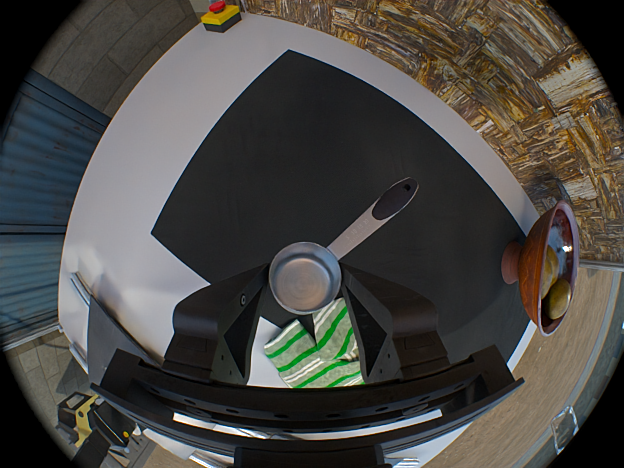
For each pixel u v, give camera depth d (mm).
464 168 351
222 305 74
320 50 337
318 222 338
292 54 333
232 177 331
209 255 330
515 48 116
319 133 337
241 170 331
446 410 61
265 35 330
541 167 263
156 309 325
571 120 115
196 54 323
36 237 390
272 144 333
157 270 326
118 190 318
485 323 358
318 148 337
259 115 332
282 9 294
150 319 325
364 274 115
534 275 213
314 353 327
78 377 686
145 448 466
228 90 329
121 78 477
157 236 324
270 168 334
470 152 353
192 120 326
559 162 204
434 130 347
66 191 564
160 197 325
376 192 342
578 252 204
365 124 341
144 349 323
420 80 338
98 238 316
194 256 329
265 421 60
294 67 334
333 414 52
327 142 338
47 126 260
